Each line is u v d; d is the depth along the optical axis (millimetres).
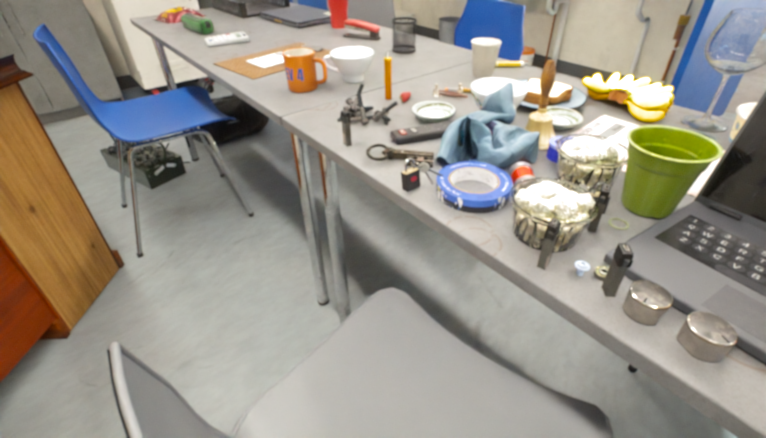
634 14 2888
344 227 1815
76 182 2156
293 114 973
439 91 1048
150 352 1314
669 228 585
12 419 1154
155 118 1686
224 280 1565
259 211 1921
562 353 1290
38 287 1259
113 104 1736
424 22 4437
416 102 1022
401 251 1684
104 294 1517
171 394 492
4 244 1154
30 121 1233
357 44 1474
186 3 2801
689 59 2030
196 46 1491
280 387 697
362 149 826
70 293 1378
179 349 1321
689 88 2198
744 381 417
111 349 369
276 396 686
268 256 1671
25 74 1184
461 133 801
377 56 1348
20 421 1149
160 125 1623
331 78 1178
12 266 1186
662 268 521
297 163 1128
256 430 638
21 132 1205
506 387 711
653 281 504
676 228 585
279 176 2171
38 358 1306
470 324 1385
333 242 1147
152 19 1854
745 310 467
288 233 1787
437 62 1286
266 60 1316
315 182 2117
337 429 660
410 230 1792
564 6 3184
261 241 1747
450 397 702
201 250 1706
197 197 2024
